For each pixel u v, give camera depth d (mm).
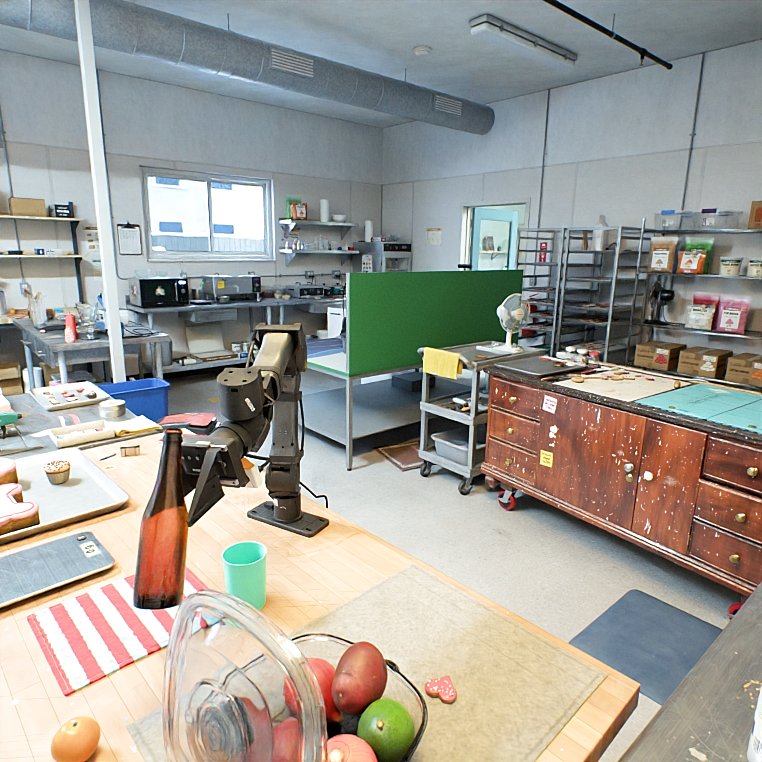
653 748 693
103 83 5352
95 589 963
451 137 6767
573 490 2713
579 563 2712
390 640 853
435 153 7002
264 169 6624
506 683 772
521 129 6010
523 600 2417
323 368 3824
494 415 3113
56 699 735
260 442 851
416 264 7547
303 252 6858
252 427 834
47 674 777
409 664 804
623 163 5226
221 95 6121
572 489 2717
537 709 729
